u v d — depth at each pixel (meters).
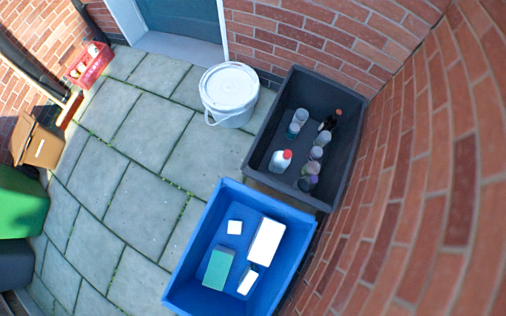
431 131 0.363
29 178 0.974
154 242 1.012
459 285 0.138
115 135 1.198
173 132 1.187
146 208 1.065
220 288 0.814
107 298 0.901
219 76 1.009
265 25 0.796
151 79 1.306
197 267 0.966
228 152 1.147
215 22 1.170
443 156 0.294
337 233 0.683
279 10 0.687
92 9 1.025
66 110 1.150
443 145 0.302
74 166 1.143
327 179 0.920
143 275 0.956
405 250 0.307
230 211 1.053
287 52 0.898
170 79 1.299
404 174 0.430
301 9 0.637
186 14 1.175
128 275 0.951
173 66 1.331
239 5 0.736
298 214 0.721
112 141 1.180
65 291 0.879
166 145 1.165
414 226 0.315
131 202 1.073
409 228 0.328
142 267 0.969
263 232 0.800
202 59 1.333
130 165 1.135
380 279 0.333
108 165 1.137
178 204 1.071
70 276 0.919
